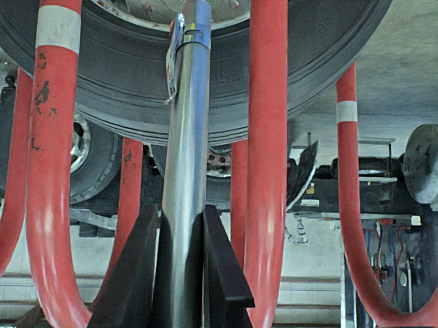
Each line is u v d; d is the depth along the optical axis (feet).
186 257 0.366
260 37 1.854
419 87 11.394
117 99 2.524
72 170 10.066
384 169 12.011
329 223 79.882
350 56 2.666
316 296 77.896
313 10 2.613
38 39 1.819
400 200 11.714
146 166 11.219
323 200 11.628
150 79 2.506
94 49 2.517
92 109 2.563
